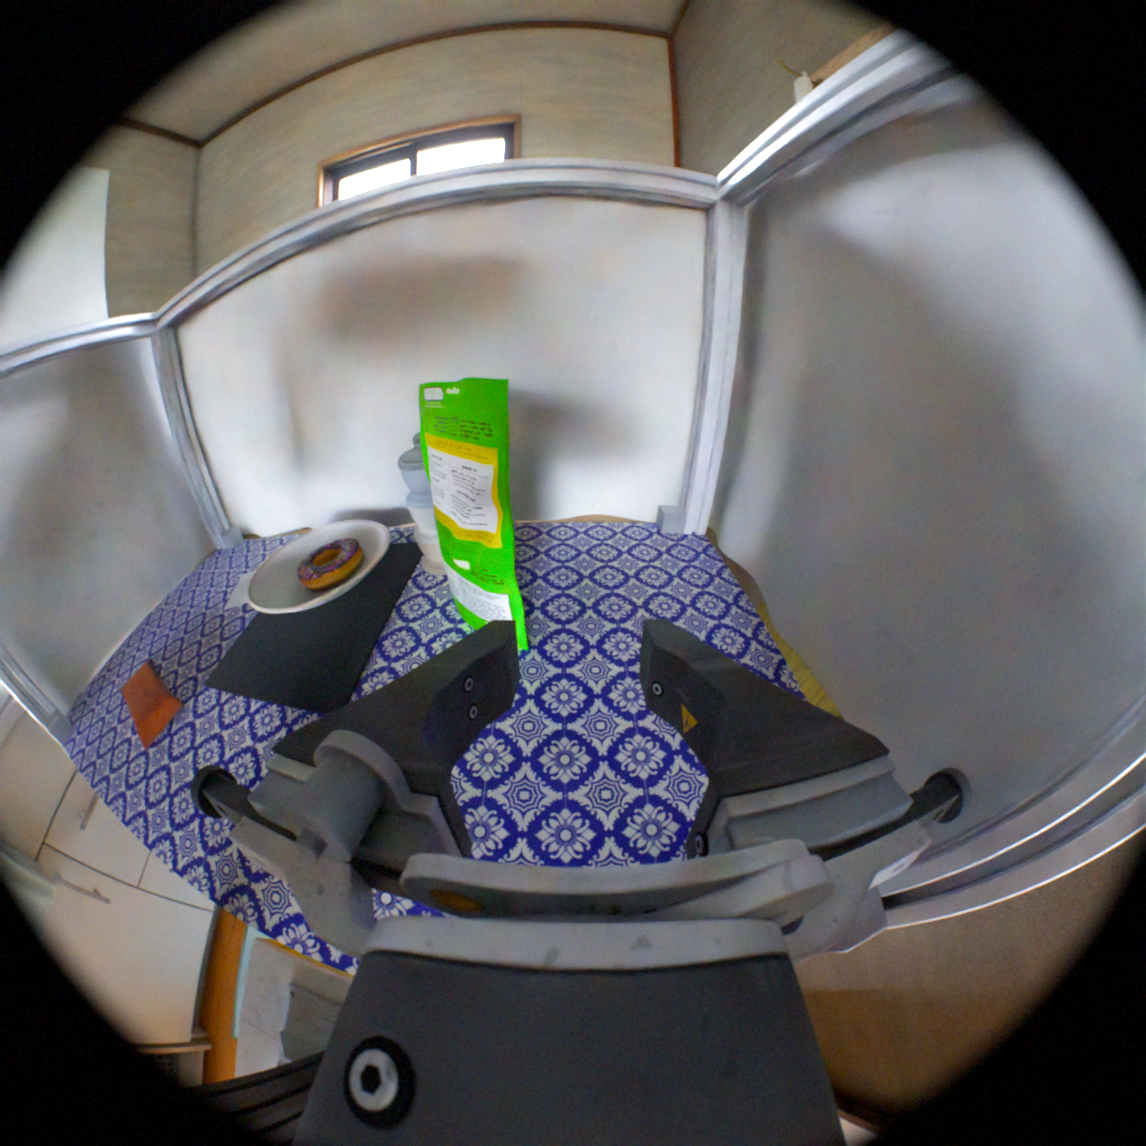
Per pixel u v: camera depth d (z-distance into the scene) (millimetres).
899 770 150
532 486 528
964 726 103
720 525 506
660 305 372
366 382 410
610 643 337
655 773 223
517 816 197
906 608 178
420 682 79
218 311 277
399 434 469
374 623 349
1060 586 50
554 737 252
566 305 366
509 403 452
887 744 173
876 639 209
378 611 366
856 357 182
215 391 373
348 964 90
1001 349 61
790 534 330
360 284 320
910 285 104
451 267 331
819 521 269
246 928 311
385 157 446
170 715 189
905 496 171
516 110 373
